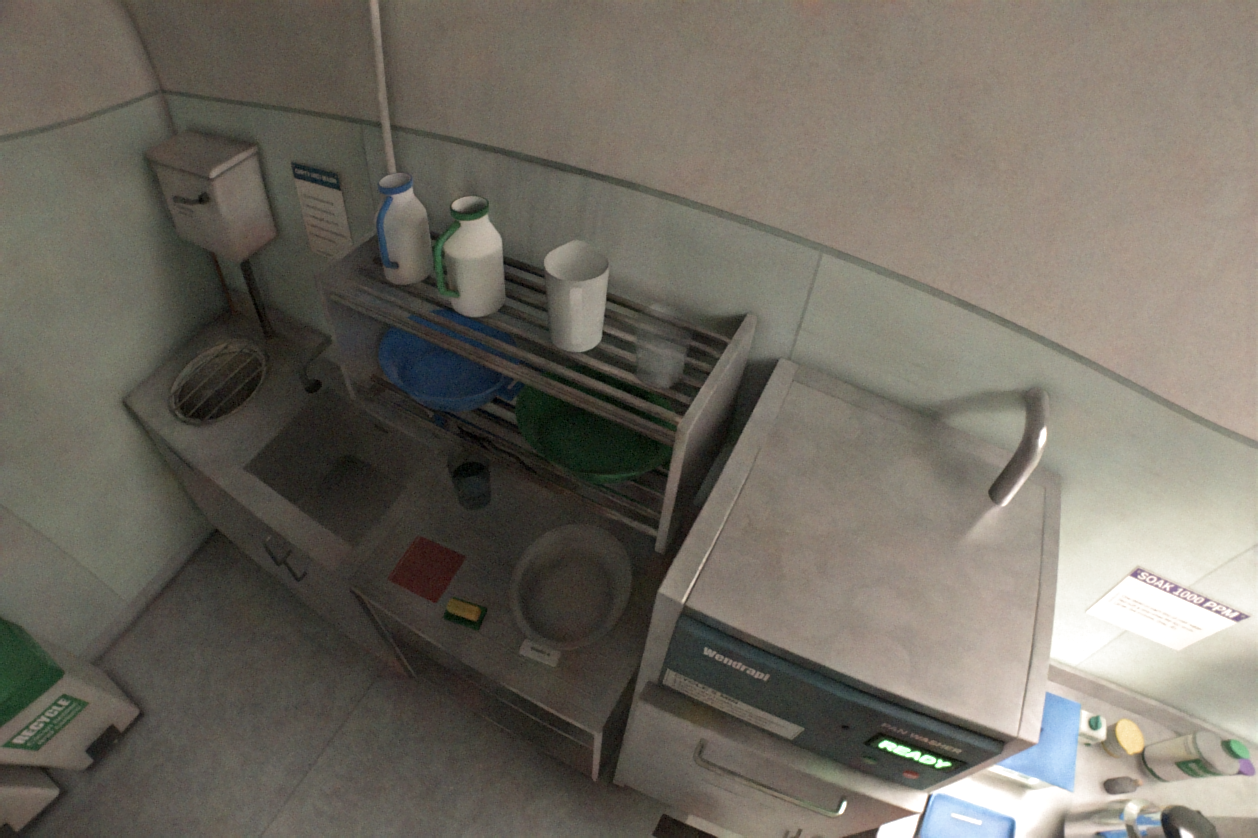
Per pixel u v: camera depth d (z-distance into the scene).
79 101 1.340
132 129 1.496
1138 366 0.823
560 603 1.511
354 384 1.369
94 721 1.662
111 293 1.645
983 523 0.949
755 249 1.058
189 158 1.424
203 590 2.272
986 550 0.913
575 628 1.469
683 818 1.909
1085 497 1.029
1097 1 0.561
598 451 1.323
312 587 1.825
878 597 0.852
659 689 1.037
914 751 0.800
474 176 1.229
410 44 1.067
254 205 1.559
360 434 1.993
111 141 1.453
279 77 1.271
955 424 1.087
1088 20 0.578
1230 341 0.713
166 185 1.528
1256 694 1.098
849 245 0.970
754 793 1.164
